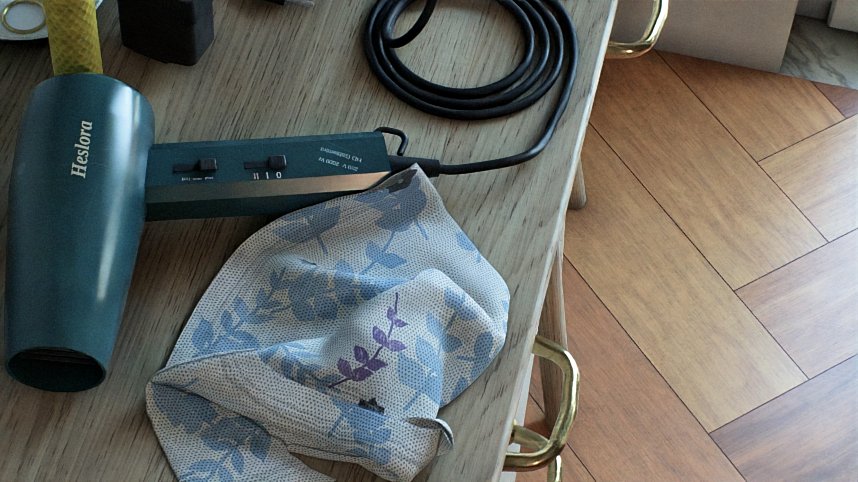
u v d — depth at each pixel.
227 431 1.173
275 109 1.329
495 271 1.251
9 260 1.181
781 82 2.390
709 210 2.268
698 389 2.121
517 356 1.218
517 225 1.279
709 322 2.174
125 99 1.225
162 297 1.234
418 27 1.318
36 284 1.156
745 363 2.143
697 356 2.146
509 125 1.329
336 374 1.171
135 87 1.336
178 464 1.160
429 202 1.275
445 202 1.288
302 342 1.202
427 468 1.168
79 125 1.202
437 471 1.167
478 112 1.327
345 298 1.218
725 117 2.353
